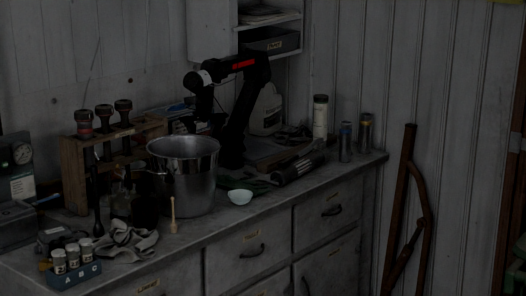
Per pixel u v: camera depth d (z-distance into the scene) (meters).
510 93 2.507
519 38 2.441
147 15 2.676
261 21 2.751
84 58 2.521
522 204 2.309
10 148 2.203
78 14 2.466
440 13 2.599
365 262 3.029
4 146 2.160
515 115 2.251
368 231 2.989
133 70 2.688
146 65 2.725
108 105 2.326
